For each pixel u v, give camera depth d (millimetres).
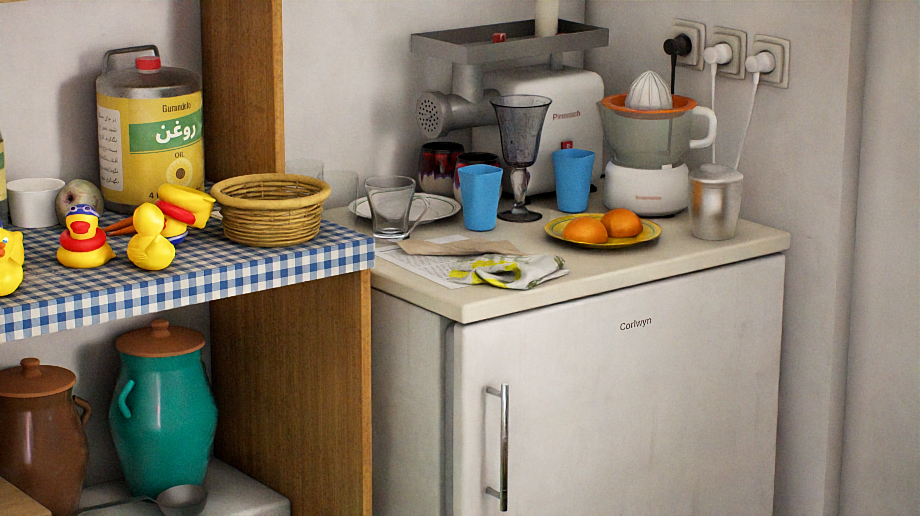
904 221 3294
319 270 2963
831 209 3363
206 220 2965
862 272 3385
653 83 3414
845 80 3292
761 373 3393
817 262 3408
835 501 3508
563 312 3088
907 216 3288
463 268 3116
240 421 3391
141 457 3230
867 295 3385
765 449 3442
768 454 3450
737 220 3322
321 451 3199
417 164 3617
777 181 3451
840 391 3451
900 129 3269
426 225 3390
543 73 3541
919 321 3304
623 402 3210
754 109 3467
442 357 3048
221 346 3400
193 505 3172
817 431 3473
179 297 2827
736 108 3501
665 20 3606
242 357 3350
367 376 3077
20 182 3105
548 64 3623
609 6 3719
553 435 3132
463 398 3010
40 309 2699
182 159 3122
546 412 3113
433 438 3087
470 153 3509
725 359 3332
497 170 3359
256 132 3198
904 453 3377
